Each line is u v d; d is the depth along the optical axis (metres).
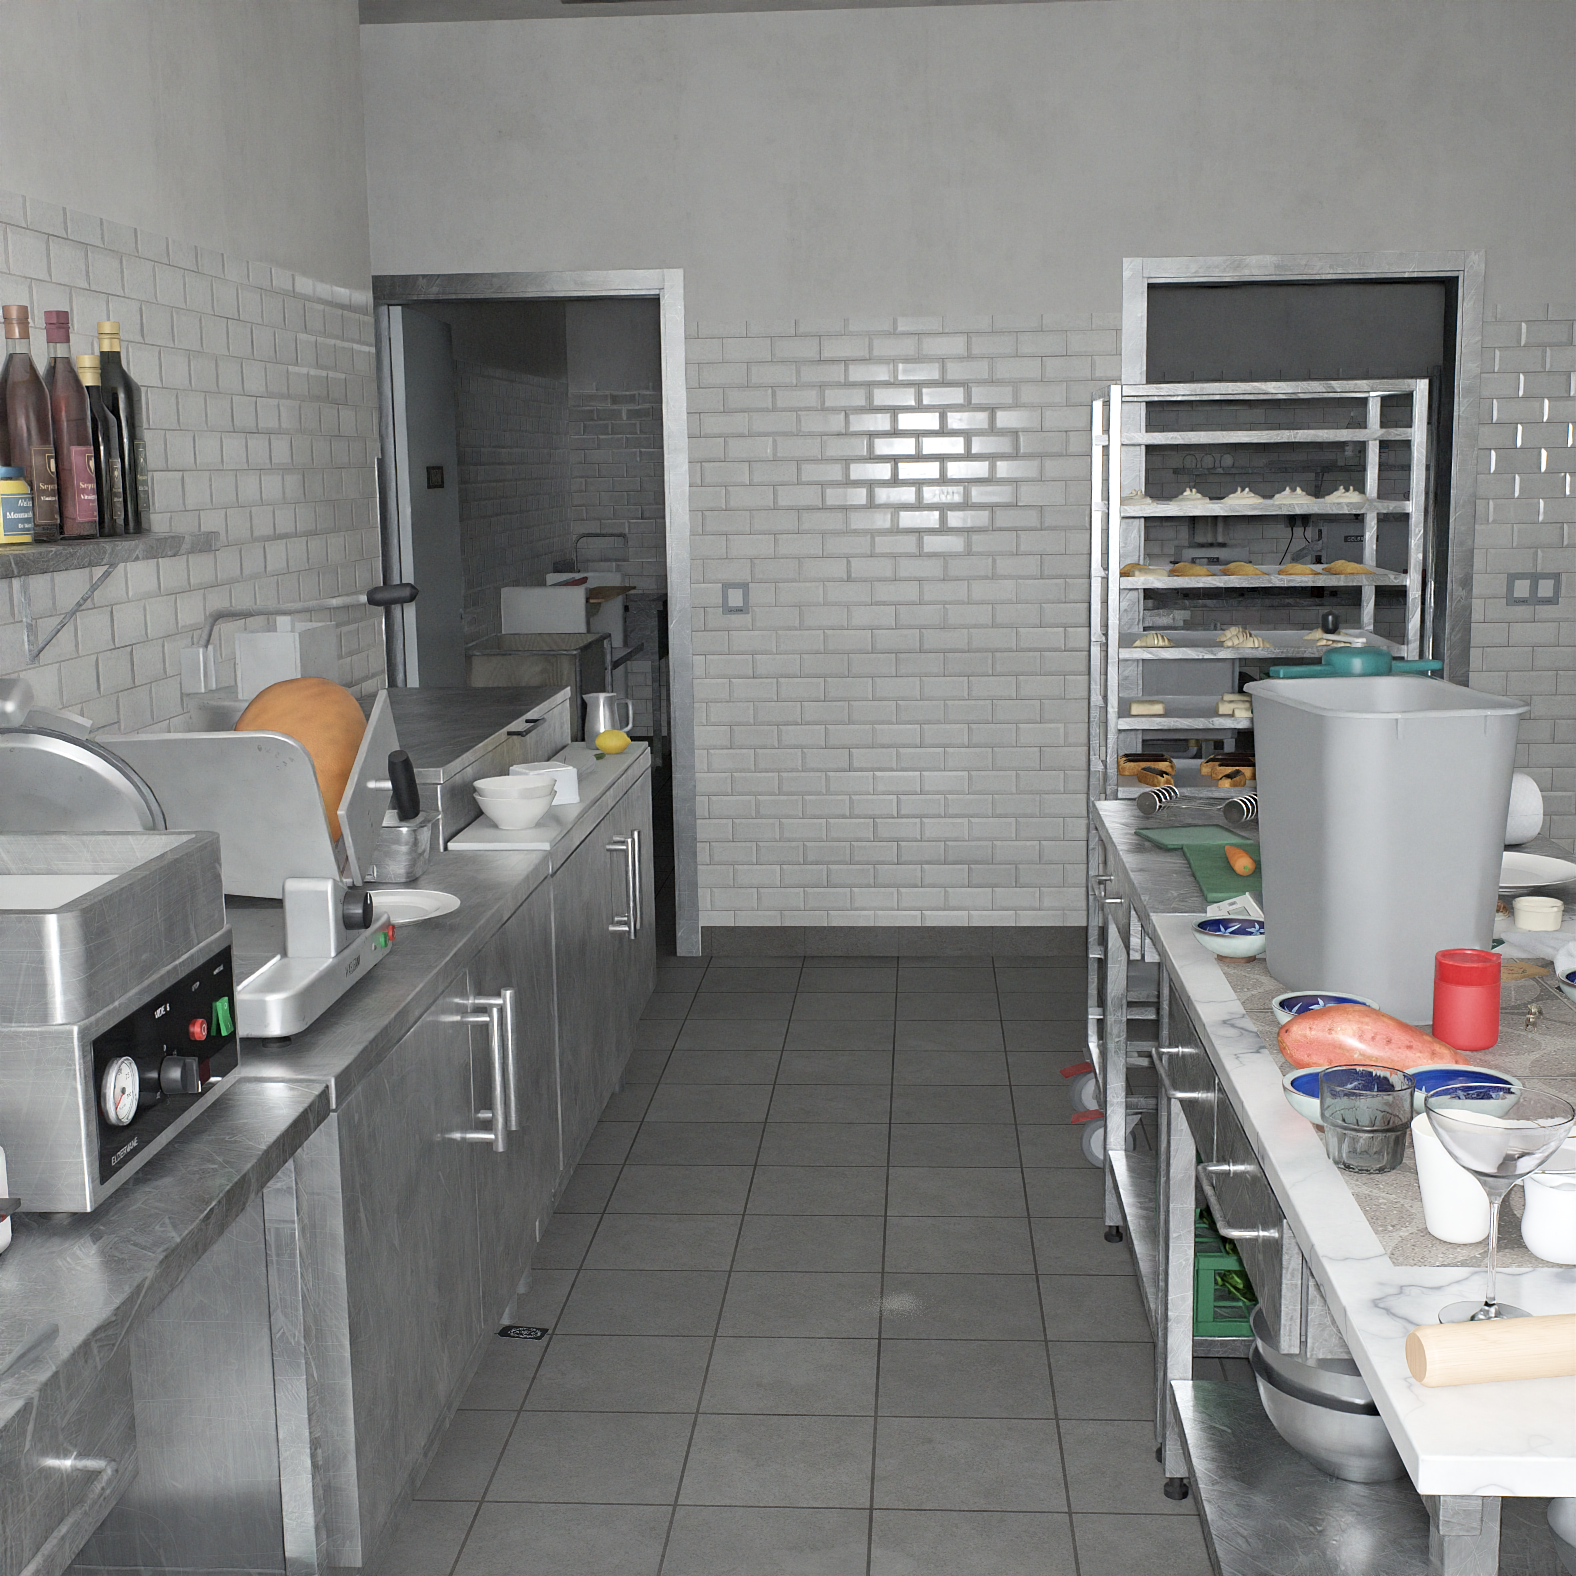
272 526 4.297
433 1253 2.789
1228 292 10.433
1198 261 6.038
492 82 6.099
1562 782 6.224
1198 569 4.393
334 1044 2.458
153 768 2.507
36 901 2.084
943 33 5.989
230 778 2.511
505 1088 2.982
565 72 6.080
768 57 6.033
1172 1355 3.022
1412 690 2.623
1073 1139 4.695
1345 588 10.137
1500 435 6.069
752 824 6.416
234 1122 2.170
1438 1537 1.417
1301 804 2.435
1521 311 6.007
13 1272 1.773
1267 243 6.024
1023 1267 3.959
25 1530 1.564
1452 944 2.364
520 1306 3.815
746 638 6.321
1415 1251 1.715
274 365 4.316
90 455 2.858
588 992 4.082
